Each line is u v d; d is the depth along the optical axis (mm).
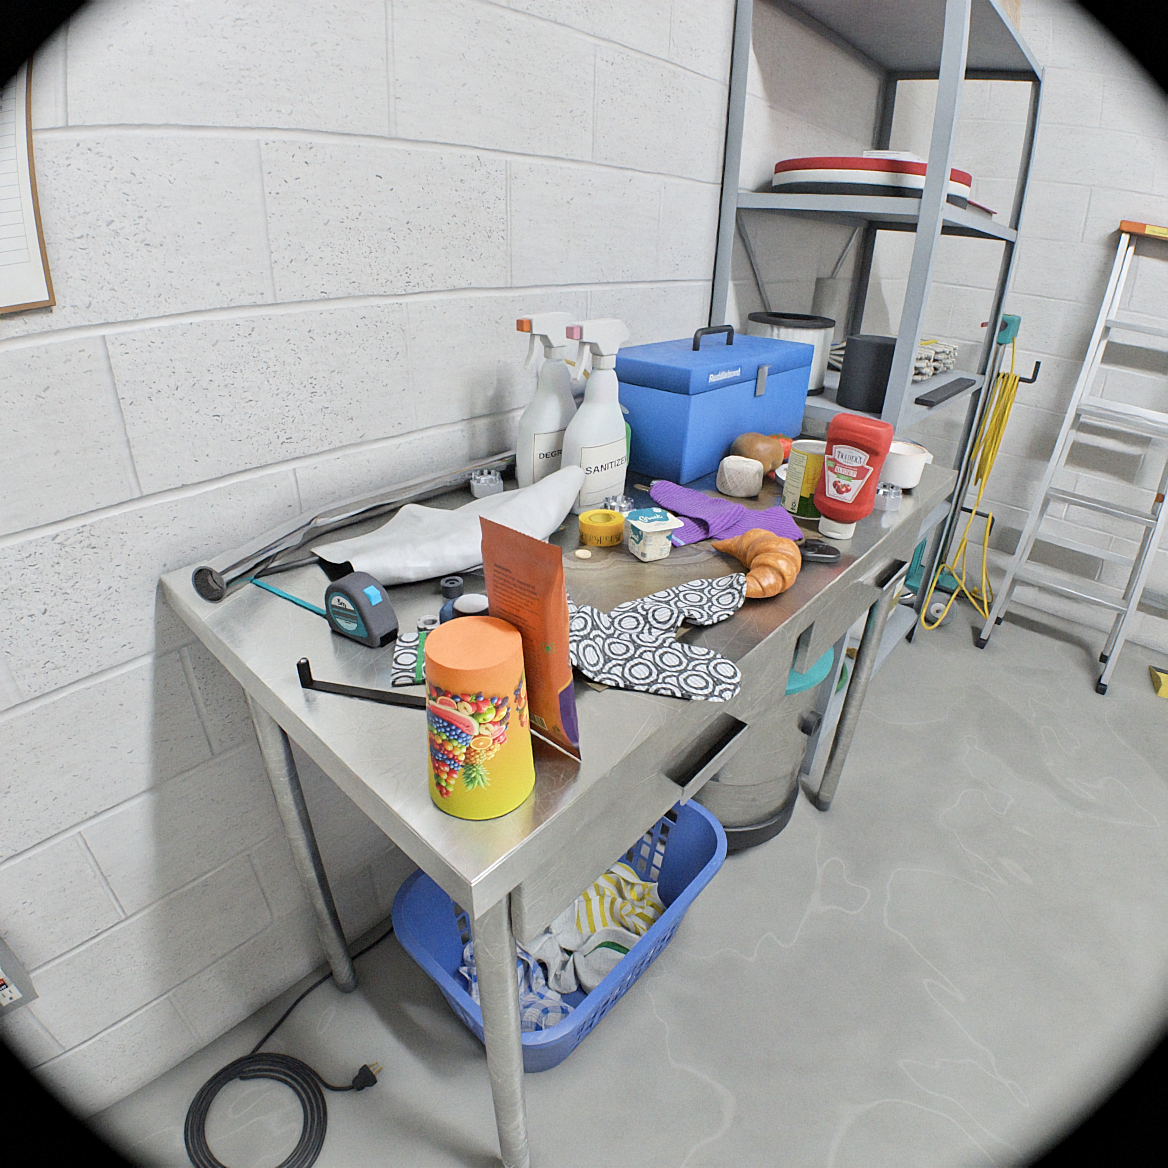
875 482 866
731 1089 1029
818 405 1391
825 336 1427
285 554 788
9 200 521
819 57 1486
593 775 498
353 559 707
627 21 1016
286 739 885
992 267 2266
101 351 644
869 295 2188
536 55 915
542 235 1047
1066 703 1992
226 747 915
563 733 488
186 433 742
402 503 946
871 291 2191
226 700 893
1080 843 1486
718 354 1137
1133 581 2042
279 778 893
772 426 1271
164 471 737
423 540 760
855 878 1425
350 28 710
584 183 1075
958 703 1996
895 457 1065
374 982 1186
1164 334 1828
